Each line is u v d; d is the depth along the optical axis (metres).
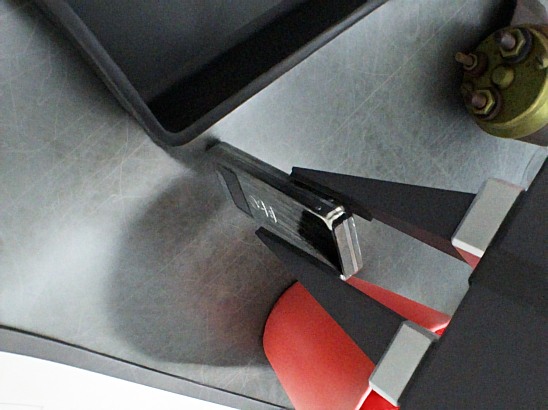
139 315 0.207
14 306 0.169
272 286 0.257
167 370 0.232
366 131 0.253
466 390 0.087
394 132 0.270
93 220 0.174
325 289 0.135
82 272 0.180
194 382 0.246
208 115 0.148
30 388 0.183
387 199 0.133
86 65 0.151
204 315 0.233
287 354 0.239
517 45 0.245
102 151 0.165
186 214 0.200
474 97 0.253
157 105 0.161
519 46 0.244
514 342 0.085
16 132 0.147
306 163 0.234
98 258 0.182
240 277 0.238
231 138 0.199
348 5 0.173
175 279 0.211
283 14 0.182
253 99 0.198
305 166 0.234
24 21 0.140
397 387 0.111
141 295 0.203
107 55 0.121
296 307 0.248
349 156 0.253
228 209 0.214
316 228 0.150
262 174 0.167
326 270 0.148
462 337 0.090
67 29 0.115
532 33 0.247
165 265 0.205
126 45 0.152
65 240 0.170
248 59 0.165
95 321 0.193
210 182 0.201
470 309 0.091
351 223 0.147
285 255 0.148
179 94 0.162
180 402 0.244
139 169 0.177
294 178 0.159
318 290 0.136
